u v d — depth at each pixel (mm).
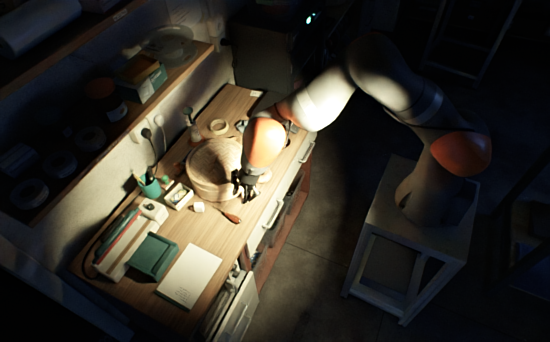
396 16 3454
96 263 1143
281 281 2060
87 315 1489
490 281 2011
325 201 2410
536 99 3004
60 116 964
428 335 1840
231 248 1281
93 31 827
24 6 735
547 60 3359
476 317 1889
